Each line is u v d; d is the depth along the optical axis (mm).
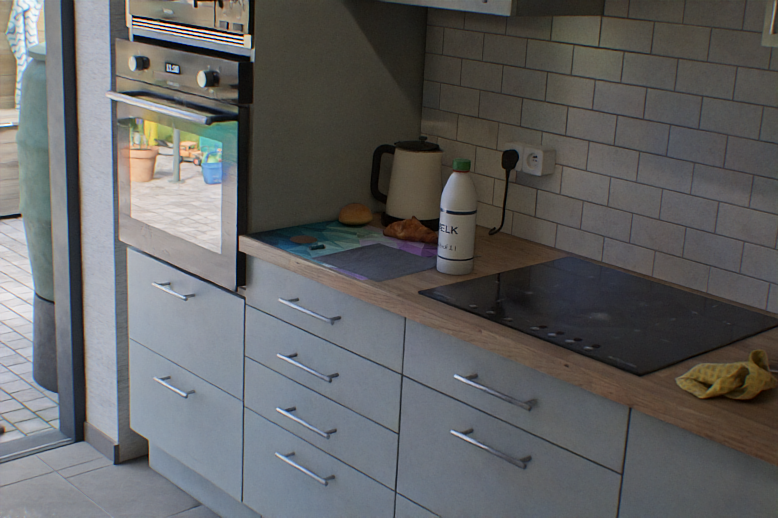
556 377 2131
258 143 2819
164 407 3309
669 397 1963
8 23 6551
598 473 2120
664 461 2002
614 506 2104
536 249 2865
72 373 3646
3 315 4855
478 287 2505
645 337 2241
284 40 2797
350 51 2948
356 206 2972
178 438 3277
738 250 2499
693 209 2568
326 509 2788
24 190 3948
